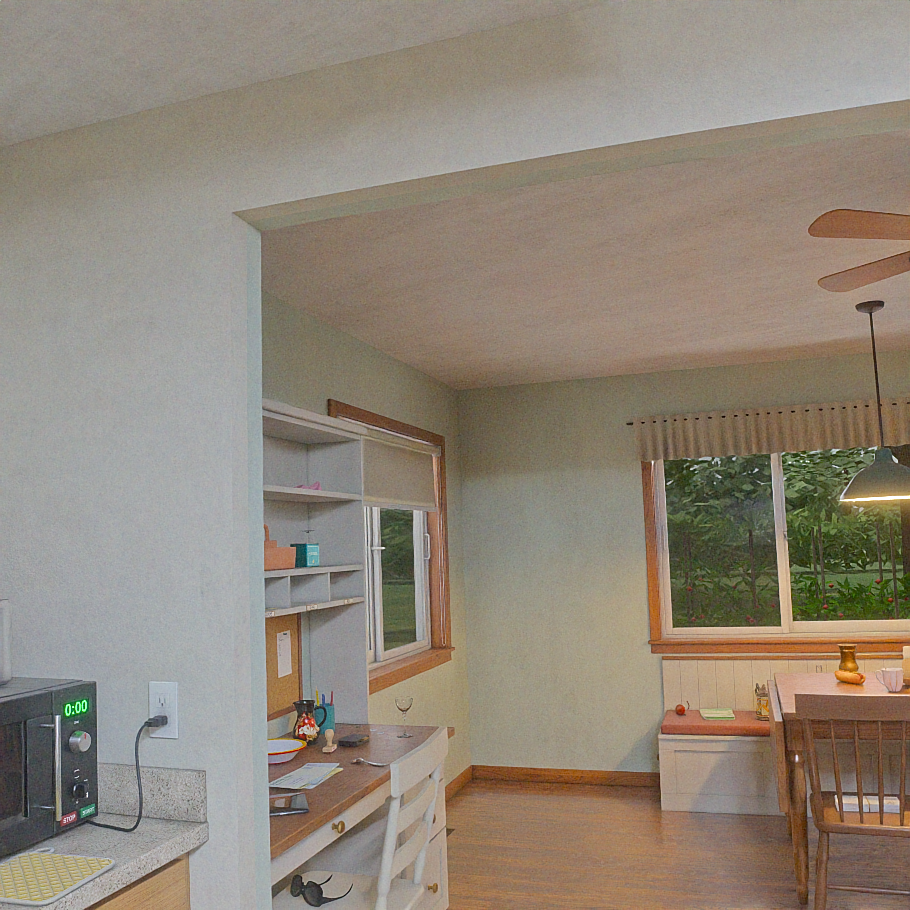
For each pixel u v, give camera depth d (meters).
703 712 4.742
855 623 4.800
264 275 3.089
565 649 5.175
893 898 3.232
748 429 4.892
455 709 5.089
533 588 5.269
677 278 3.292
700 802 4.434
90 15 1.536
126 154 1.895
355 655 3.370
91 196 1.916
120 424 1.834
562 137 1.575
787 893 3.348
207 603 1.728
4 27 1.553
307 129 1.750
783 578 4.913
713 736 4.435
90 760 1.671
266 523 3.173
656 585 5.023
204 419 1.767
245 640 1.741
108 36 1.604
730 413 4.915
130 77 1.753
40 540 1.878
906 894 2.886
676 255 3.021
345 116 1.724
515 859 3.873
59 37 1.597
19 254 1.971
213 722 1.701
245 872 1.677
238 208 1.786
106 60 1.685
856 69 1.420
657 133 1.519
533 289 3.382
